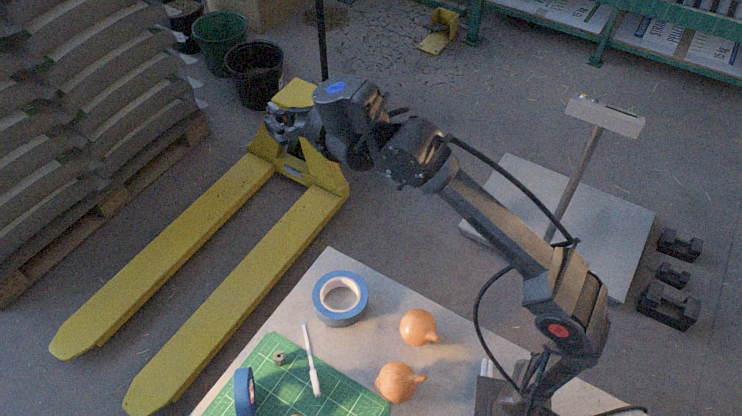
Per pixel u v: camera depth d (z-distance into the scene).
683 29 2.943
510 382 0.775
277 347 1.058
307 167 2.346
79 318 1.931
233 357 1.926
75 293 2.093
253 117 2.749
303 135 0.687
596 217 2.237
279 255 2.105
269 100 2.729
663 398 1.831
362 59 3.065
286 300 1.128
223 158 2.562
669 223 2.311
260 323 2.011
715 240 2.254
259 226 2.302
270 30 3.253
